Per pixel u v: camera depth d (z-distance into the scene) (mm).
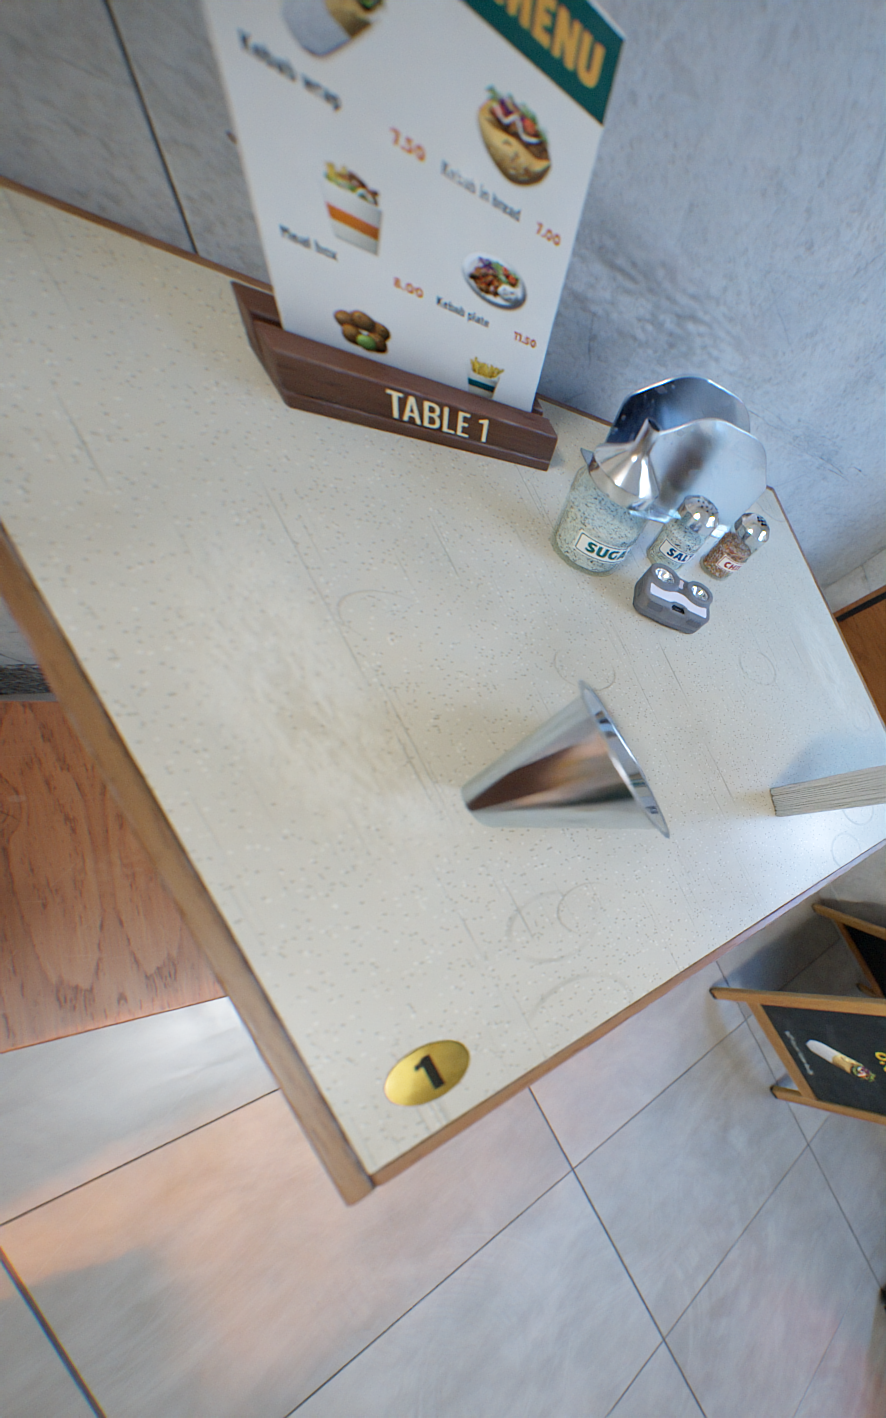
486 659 288
